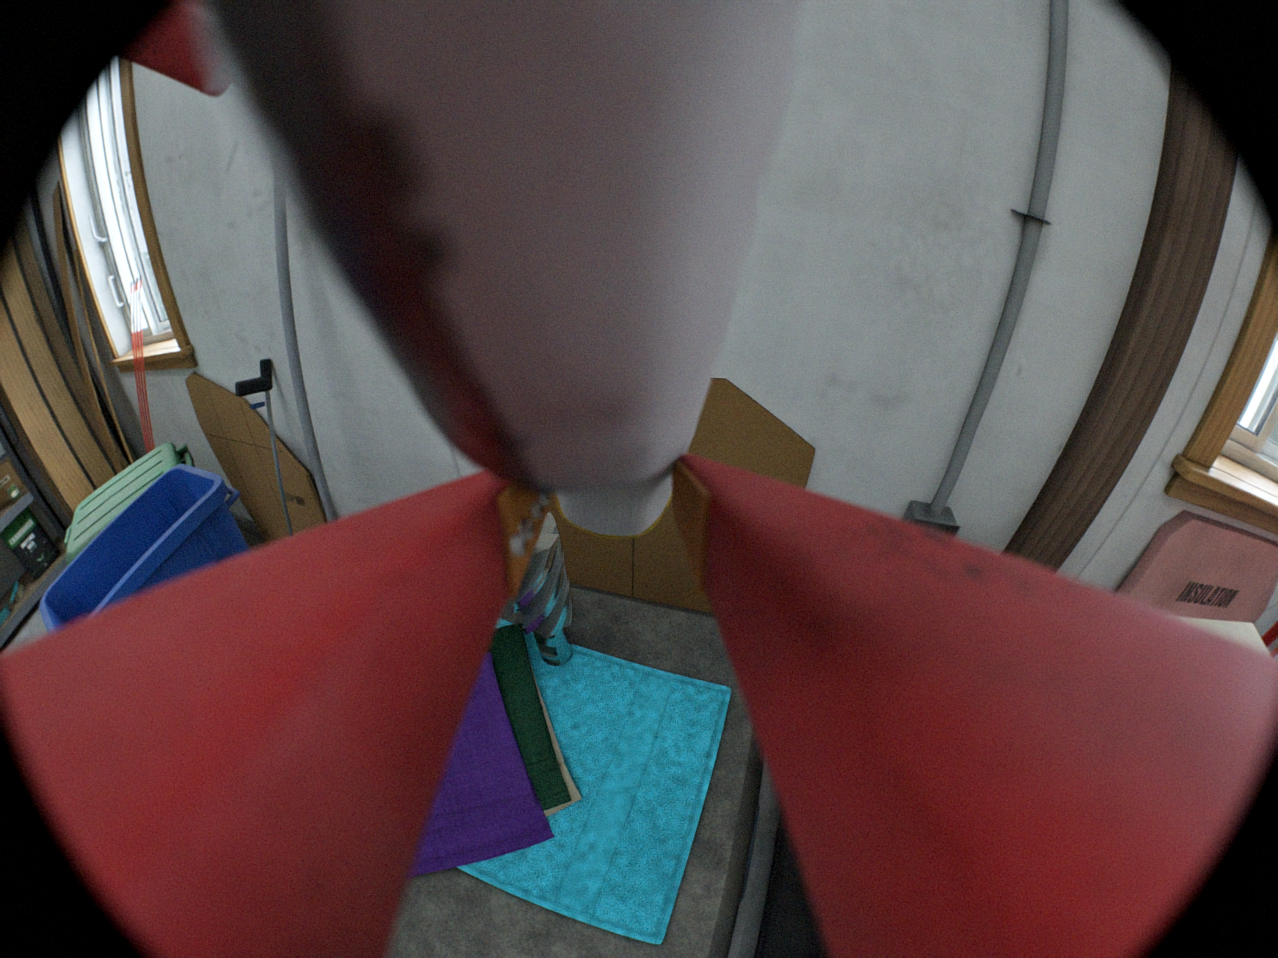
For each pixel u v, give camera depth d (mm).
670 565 754
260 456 958
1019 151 274
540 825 271
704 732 341
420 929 197
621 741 335
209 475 491
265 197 509
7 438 750
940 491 534
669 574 767
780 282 462
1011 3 166
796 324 487
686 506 80
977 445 502
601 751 328
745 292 481
